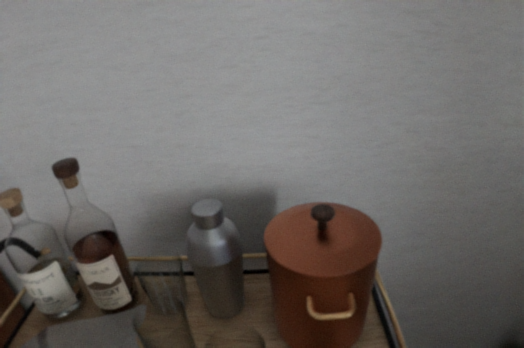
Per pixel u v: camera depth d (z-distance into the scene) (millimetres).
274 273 417
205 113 561
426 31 491
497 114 551
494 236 683
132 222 670
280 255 398
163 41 506
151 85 539
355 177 615
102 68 525
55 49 507
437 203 641
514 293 778
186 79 534
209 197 639
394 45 504
